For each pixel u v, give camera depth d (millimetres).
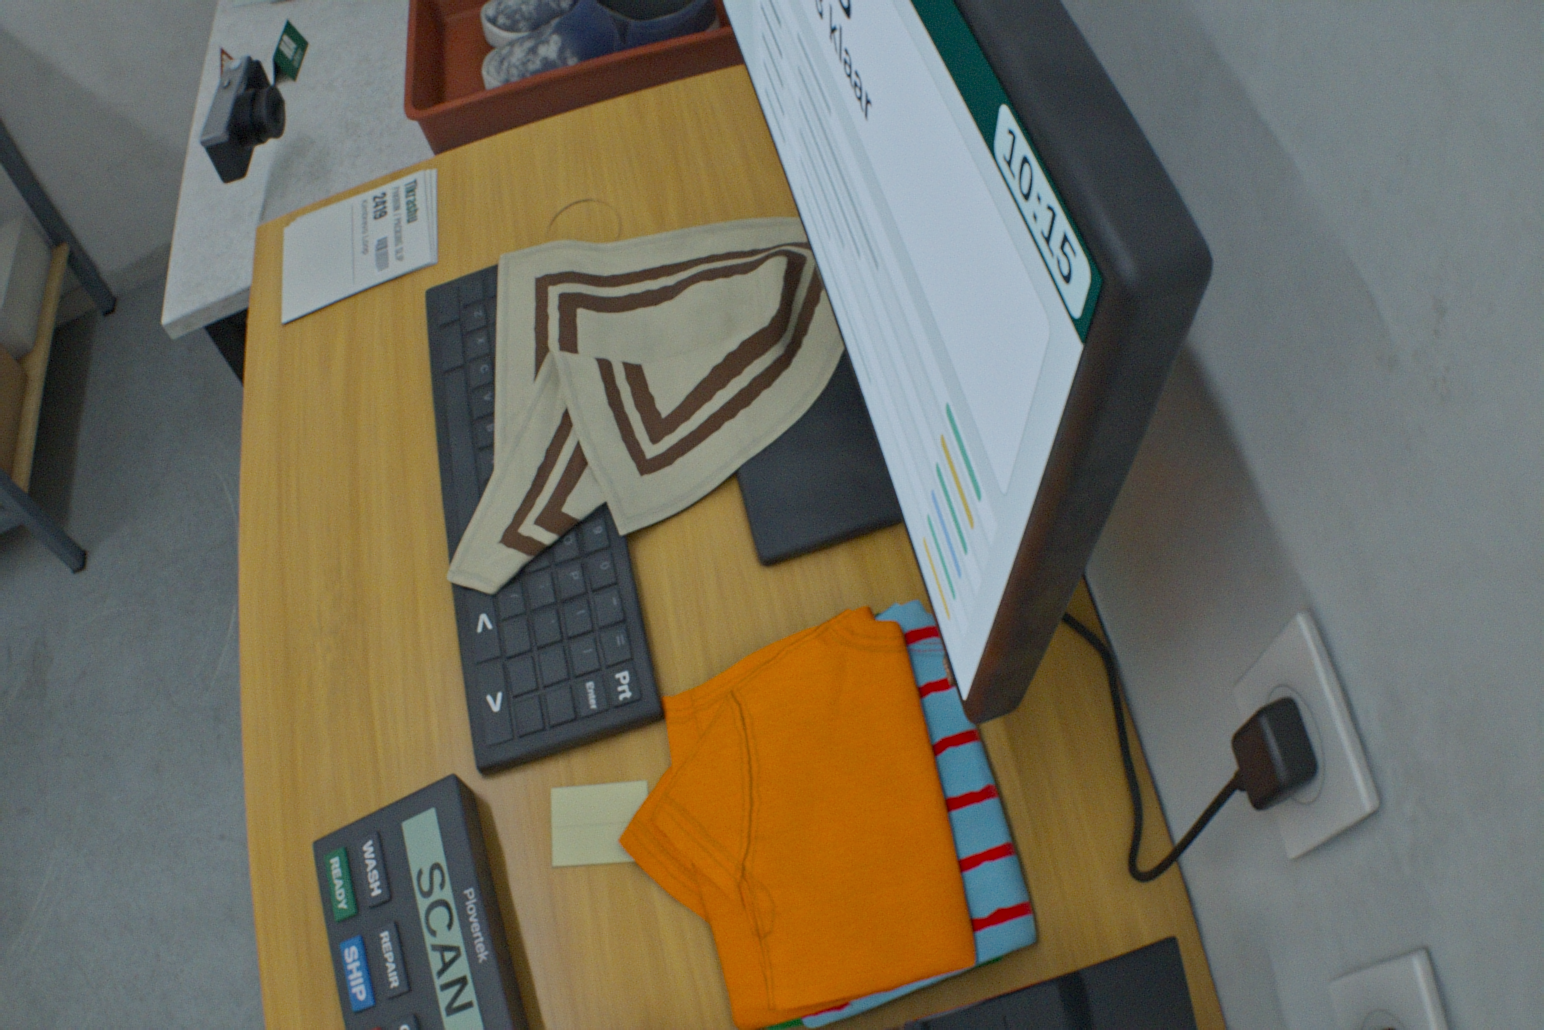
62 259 1770
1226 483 459
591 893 598
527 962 582
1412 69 262
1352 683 379
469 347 745
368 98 1044
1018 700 509
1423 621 323
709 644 660
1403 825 352
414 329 775
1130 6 433
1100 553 641
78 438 1866
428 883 569
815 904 561
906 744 592
